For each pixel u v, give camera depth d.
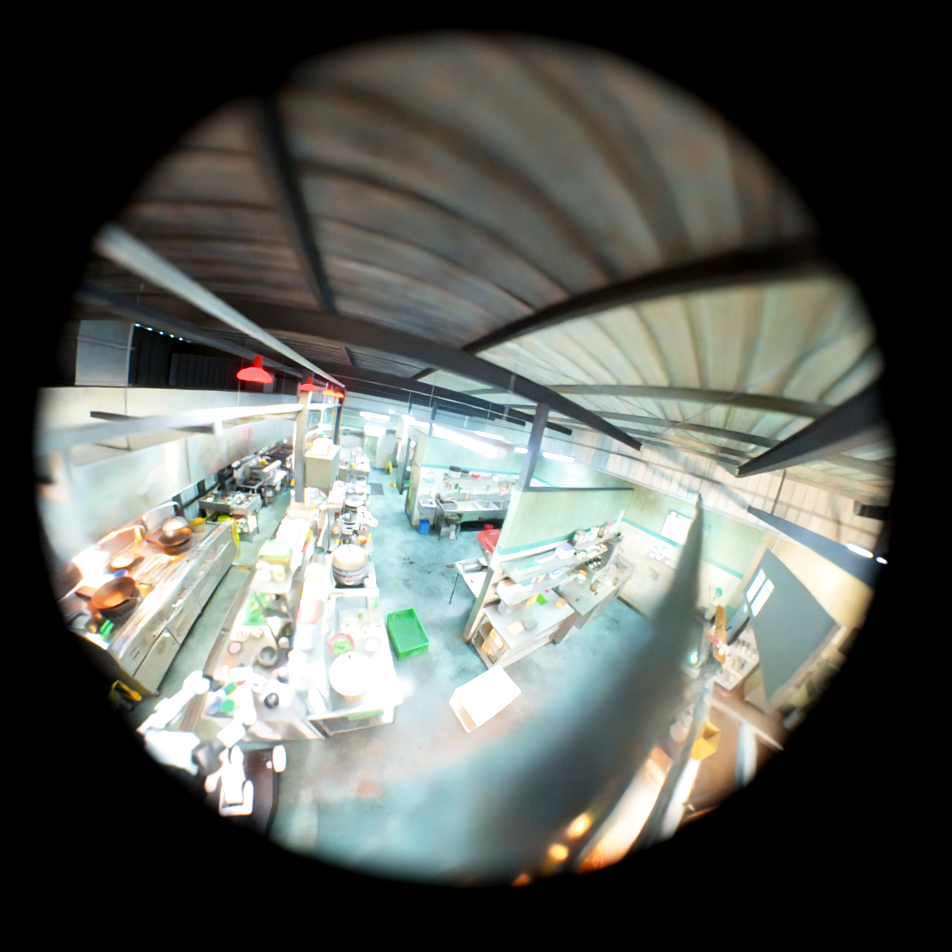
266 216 0.273
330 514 2.852
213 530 1.731
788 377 0.287
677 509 2.684
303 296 0.818
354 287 0.771
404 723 1.070
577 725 0.059
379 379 2.851
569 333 0.907
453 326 1.122
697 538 0.292
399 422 9.423
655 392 1.027
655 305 0.444
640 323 0.588
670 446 2.722
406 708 1.228
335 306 0.964
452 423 10.735
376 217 0.364
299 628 0.821
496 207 0.315
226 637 1.102
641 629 0.131
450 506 4.821
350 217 0.353
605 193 0.196
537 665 1.929
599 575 2.840
